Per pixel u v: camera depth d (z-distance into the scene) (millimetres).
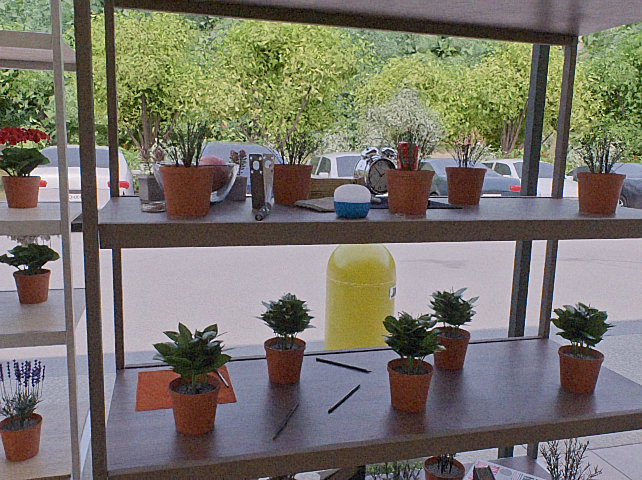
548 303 1845
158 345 1189
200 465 1068
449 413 1313
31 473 1753
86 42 889
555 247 1816
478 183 1492
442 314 1527
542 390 1453
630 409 1350
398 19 1548
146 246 976
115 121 1413
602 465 2255
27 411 1825
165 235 981
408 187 1217
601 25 1553
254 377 1485
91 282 951
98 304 960
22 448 1809
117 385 1414
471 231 1137
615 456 2325
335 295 2916
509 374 1552
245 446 1145
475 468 1543
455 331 1578
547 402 1384
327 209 1234
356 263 2850
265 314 1452
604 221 1217
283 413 1290
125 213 1122
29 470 1769
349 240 1072
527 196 1773
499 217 1228
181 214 1107
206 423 1192
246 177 1448
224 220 1060
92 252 943
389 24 1553
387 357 1653
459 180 1490
